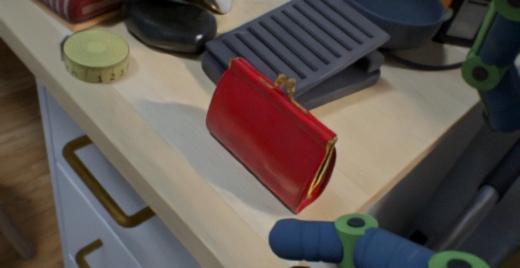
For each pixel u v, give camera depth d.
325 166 0.292
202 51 0.417
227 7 0.459
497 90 0.171
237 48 0.383
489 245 0.908
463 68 0.174
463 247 0.953
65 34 0.392
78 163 0.390
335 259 0.152
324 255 0.152
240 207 0.303
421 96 0.442
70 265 0.696
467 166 0.876
